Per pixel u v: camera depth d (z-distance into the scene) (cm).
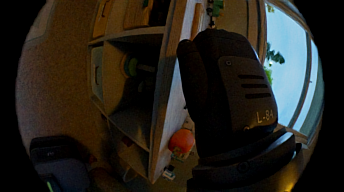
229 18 33.2
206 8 20.8
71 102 39.8
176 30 13.7
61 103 32.7
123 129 33.0
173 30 13.9
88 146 55.6
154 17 37.7
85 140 52.8
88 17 29.7
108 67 31.1
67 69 32.5
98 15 29.2
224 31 5.3
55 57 22.4
